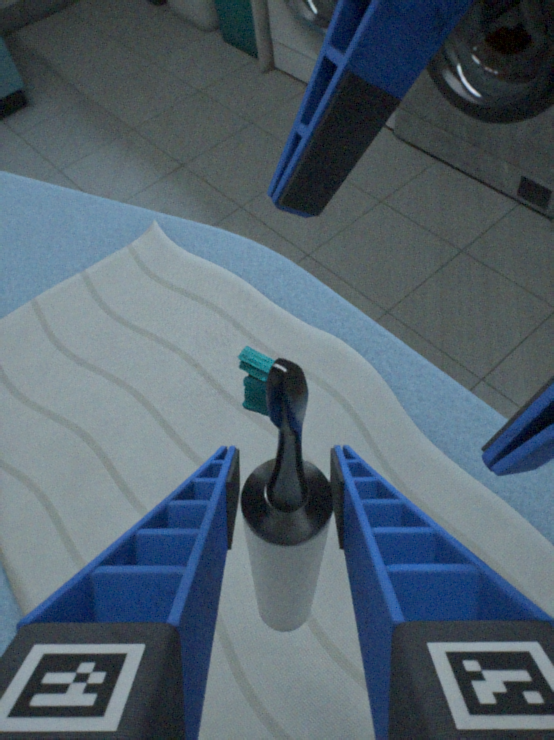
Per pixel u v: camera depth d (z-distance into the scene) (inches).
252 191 75.92
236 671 13.87
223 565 5.09
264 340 19.06
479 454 16.31
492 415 16.94
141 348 19.34
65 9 107.94
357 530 4.38
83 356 19.38
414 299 63.94
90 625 2.96
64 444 17.61
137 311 20.23
